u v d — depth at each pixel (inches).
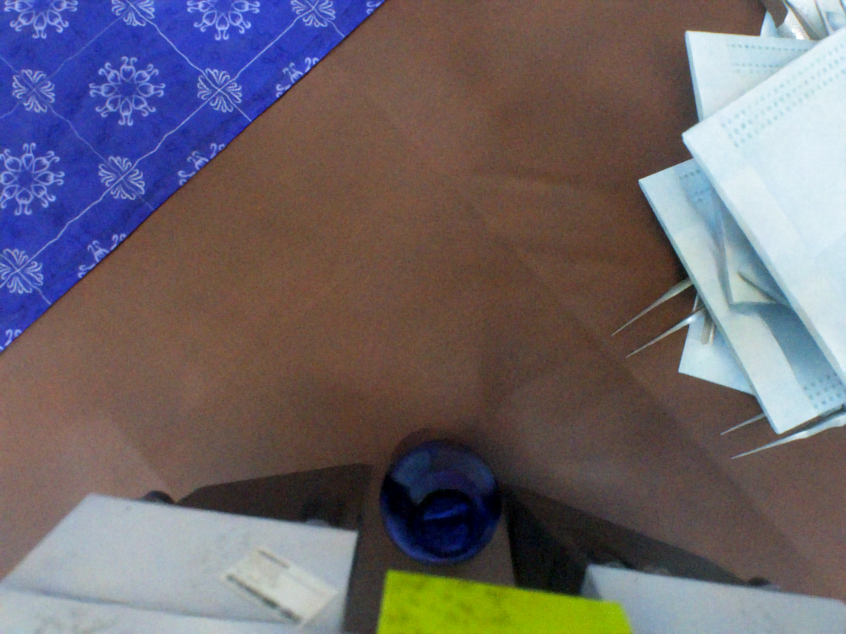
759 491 8.11
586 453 8.12
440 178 8.62
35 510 7.81
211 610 2.75
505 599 2.53
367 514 7.92
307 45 8.76
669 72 8.96
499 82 8.86
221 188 8.50
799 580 7.96
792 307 6.49
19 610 2.53
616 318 8.40
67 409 8.00
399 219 8.51
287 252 8.40
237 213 8.45
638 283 8.48
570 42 8.98
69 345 8.12
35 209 8.28
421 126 8.72
